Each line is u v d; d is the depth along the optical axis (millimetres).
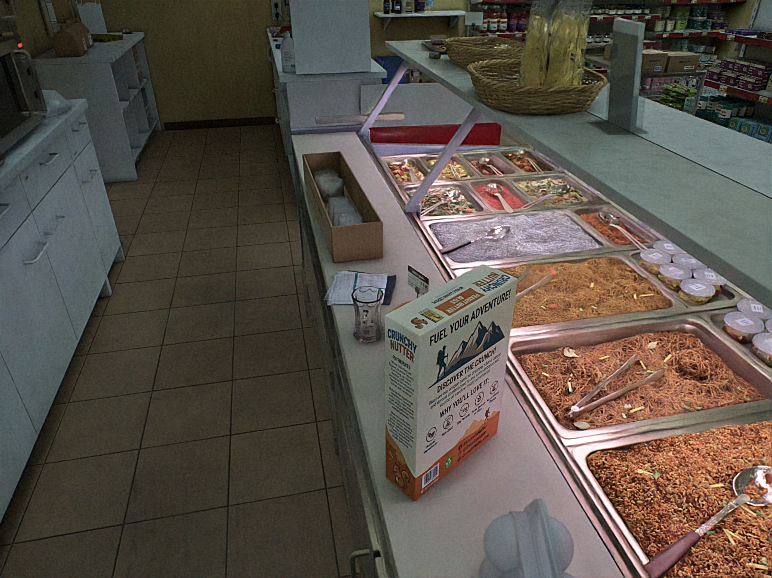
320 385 2298
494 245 1725
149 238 3478
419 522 806
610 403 1170
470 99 1505
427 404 754
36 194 2129
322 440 2039
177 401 2217
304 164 1897
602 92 1543
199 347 2519
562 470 885
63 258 2322
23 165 1987
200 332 2618
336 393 1606
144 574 1601
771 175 971
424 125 3569
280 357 2457
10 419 1750
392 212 1763
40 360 2004
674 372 1280
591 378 1225
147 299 2868
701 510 913
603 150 1094
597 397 1210
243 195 4090
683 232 774
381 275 1395
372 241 1470
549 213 1934
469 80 1689
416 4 5345
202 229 3590
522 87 1284
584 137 1170
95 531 1720
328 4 3190
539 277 1575
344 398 1475
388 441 827
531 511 821
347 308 1289
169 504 1803
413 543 777
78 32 3976
